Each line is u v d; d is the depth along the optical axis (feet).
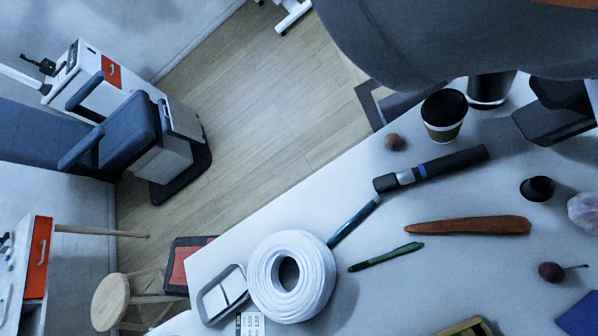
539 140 1.141
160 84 9.425
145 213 7.324
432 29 0.292
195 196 6.617
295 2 6.930
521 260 1.255
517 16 0.244
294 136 5.794
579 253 1.173
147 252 6.744
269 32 7.481
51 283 5.749
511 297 1.227
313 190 1.899
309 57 6.402
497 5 0.240
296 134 5.787
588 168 1.254
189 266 2.199
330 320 1.555
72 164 4.923
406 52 0.345
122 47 8.312
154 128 5.769
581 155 1.282
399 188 1.626
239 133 6.647
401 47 0.341
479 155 1.407
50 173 7.109
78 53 6.095
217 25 8.852
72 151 4.843
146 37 8.352
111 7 7.433
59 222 6.590
